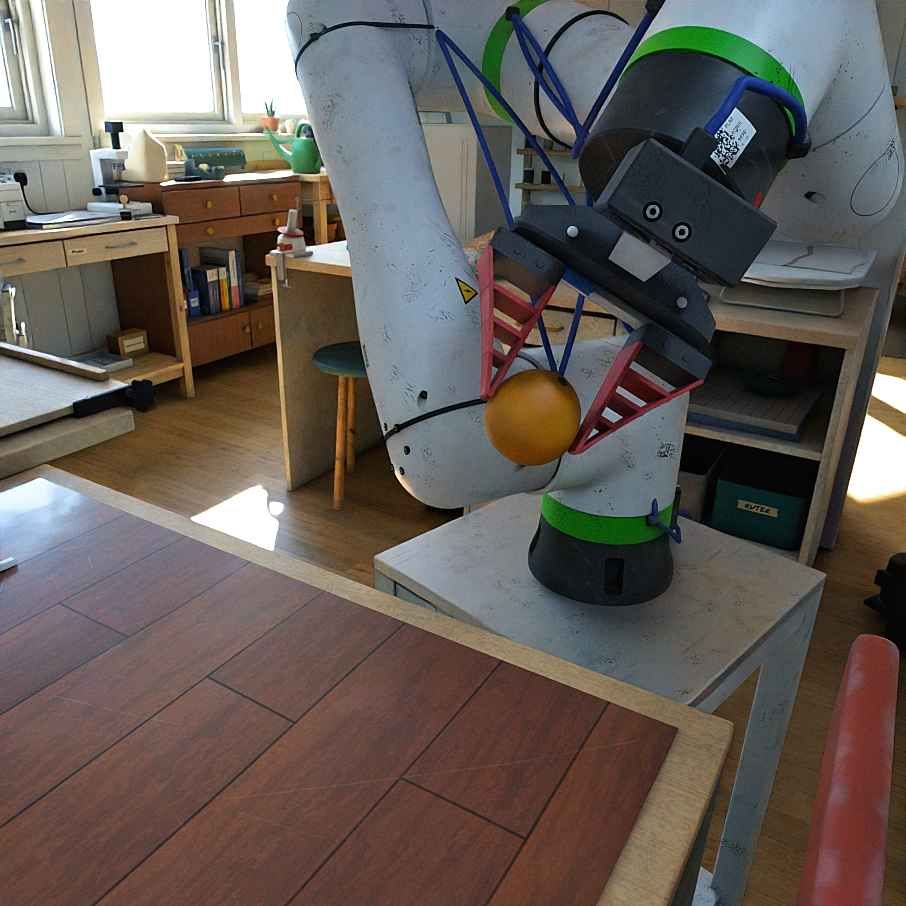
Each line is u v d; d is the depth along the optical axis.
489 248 0.382
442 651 0.585
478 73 0.730
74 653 0.572
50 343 3.144
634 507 0.734
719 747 0.501
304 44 0.703
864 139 0.461
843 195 0.489
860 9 0.405
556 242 0.384
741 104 0.371
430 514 2.314
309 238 3.986
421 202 0.673
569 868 0.415
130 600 0.637
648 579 0.769
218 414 3.052
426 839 0.430
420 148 0.696
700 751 0.497
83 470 2.548
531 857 0.421
